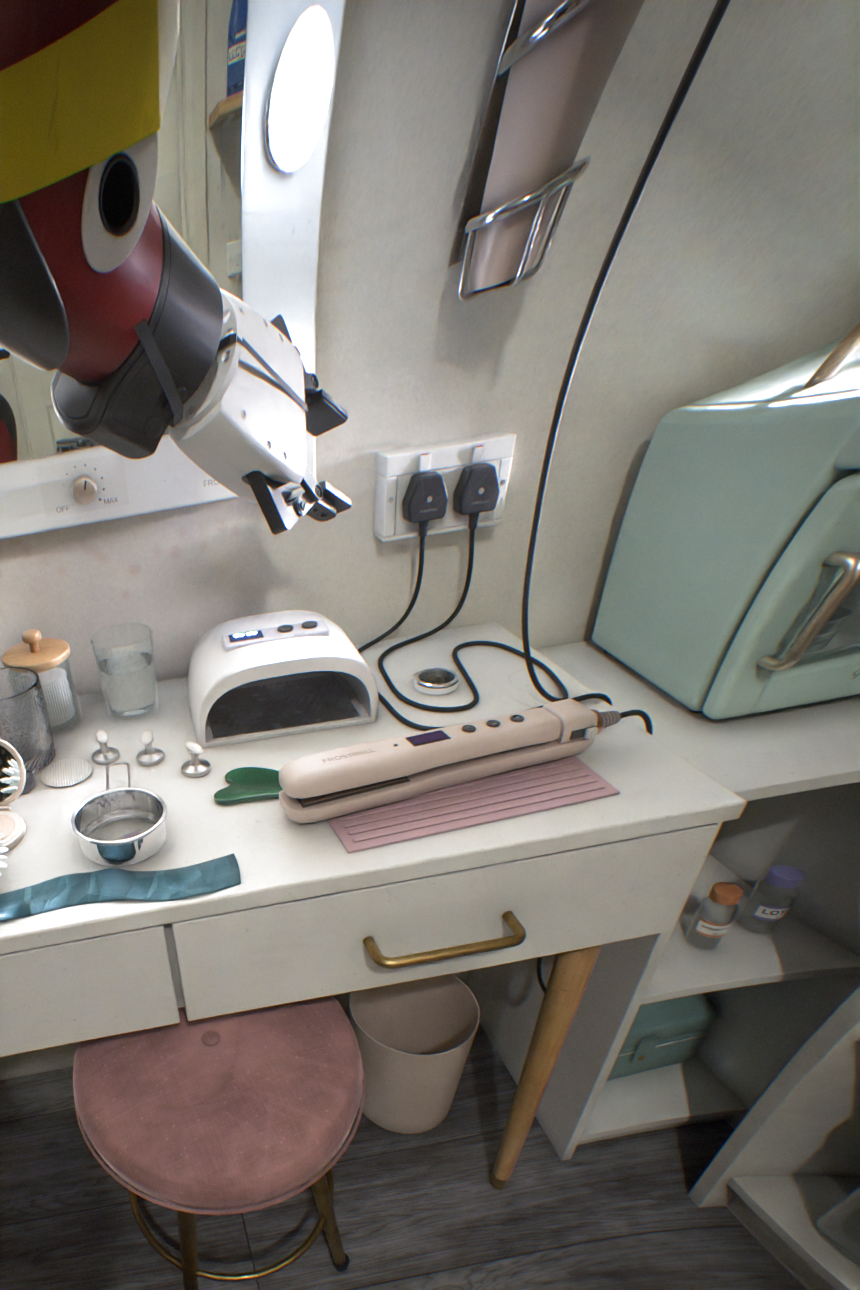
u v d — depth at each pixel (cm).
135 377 40.5
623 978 90.6
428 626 95.5
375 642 92.7
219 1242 112.3
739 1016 108.7
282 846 64.4
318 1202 96.1
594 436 83.5
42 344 36.9
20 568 84.9
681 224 75.4
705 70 71.4
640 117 71.4
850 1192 100.0
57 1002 66.1
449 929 66.4
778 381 75.9
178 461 75.9
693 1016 110.5
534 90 62.4
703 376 82.3
